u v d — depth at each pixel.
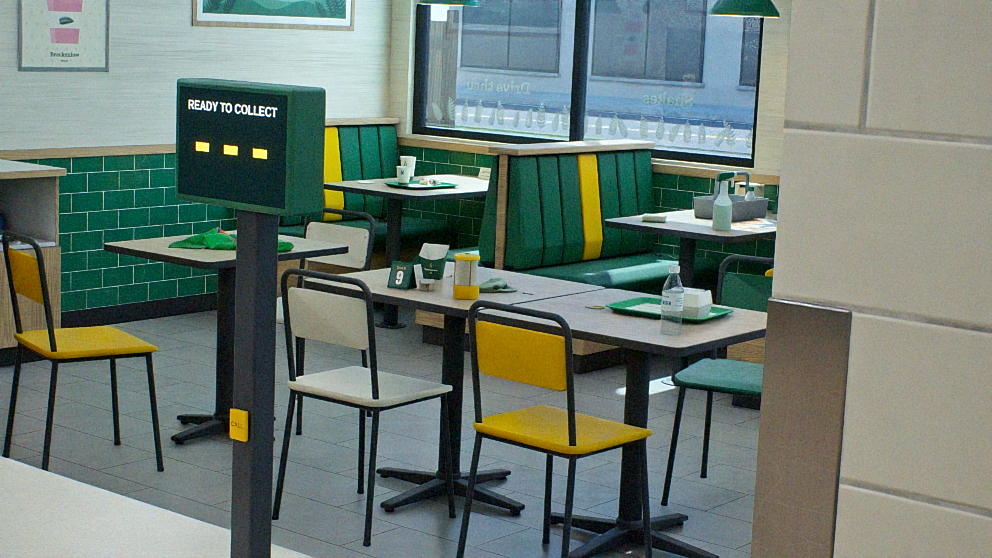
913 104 0.918
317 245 6.604
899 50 0.920
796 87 0.962
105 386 7.356
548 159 8.327
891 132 0.928
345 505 5.736
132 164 8.749
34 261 5.760
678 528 5.640
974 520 0.919
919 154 0.919
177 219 9.035
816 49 0.952
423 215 10.127
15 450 6.250
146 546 2.341
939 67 0.907
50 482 2.631
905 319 0.933
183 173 2.201
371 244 6.903
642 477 5.096
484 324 4.925
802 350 0.973
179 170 2.206
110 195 8.664
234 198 2.145
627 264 8.514
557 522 5.600
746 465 6.496
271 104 2.087
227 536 2.401
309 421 6.889
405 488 5.974
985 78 0.891
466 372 7.977
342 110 9.922
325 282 5.709
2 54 8.061
